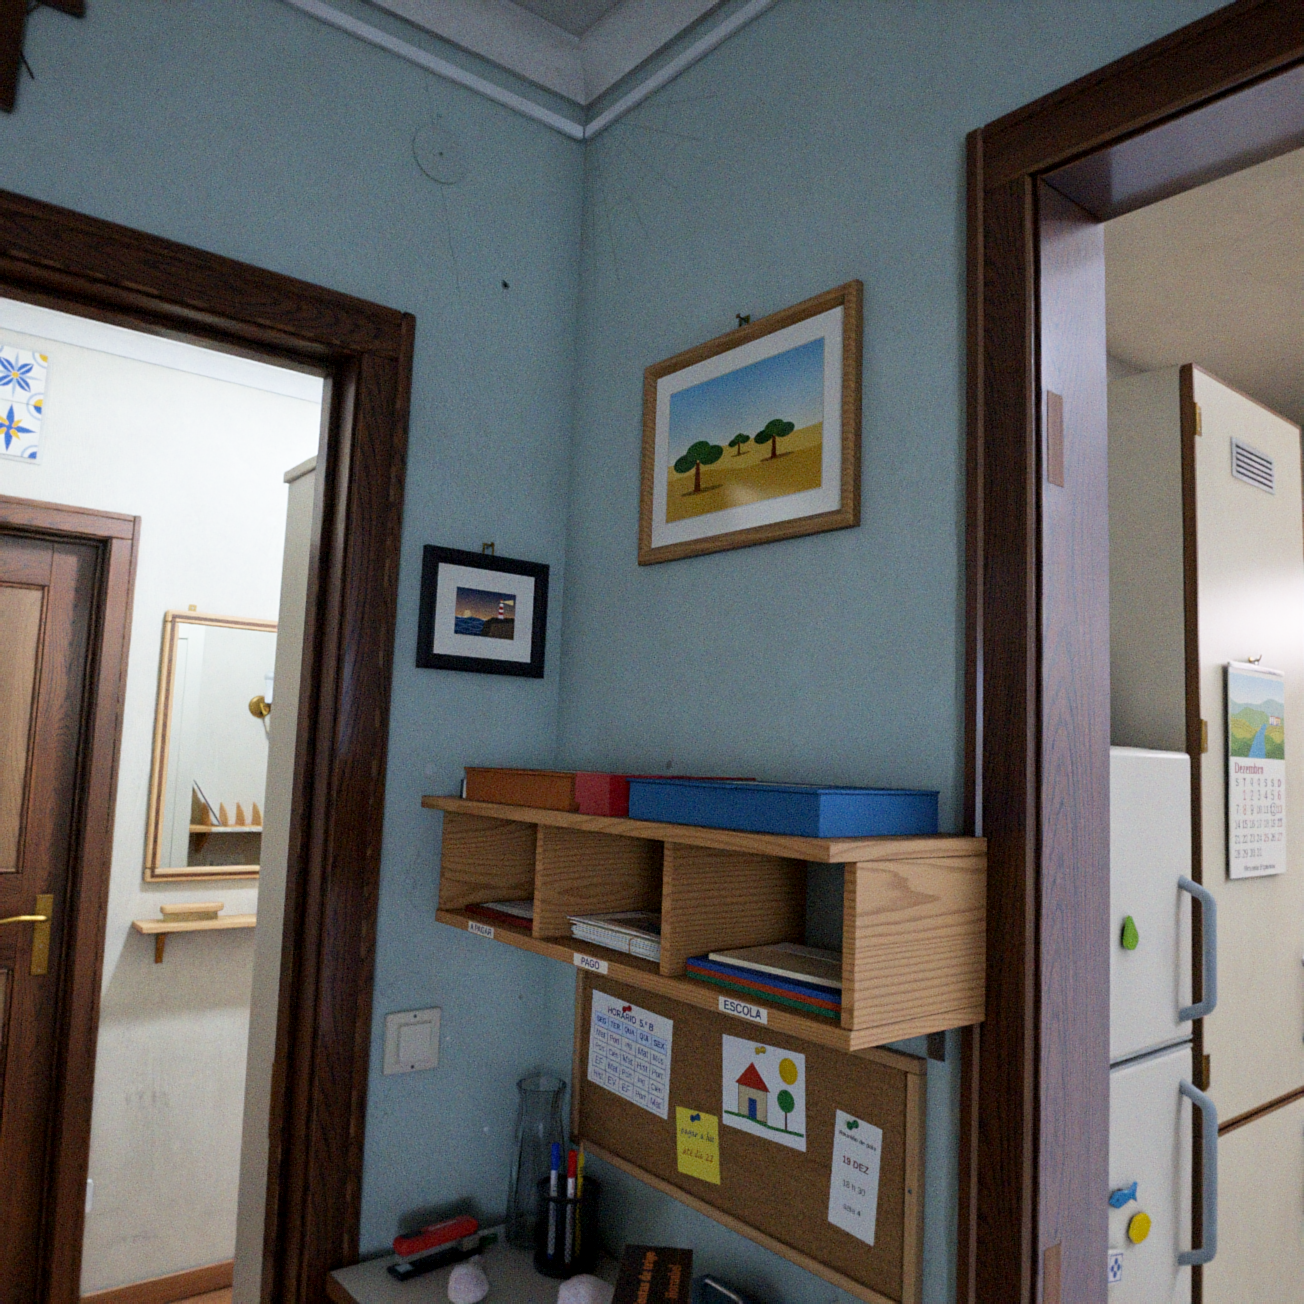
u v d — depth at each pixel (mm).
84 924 2689
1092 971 982
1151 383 1657
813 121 1264
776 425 1253
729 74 1400
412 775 1423
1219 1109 1529
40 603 2760
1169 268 2247
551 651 1576
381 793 1375
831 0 1259
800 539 1215
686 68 1475
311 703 1391
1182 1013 1466
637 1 1492
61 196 1189
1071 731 982
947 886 931
